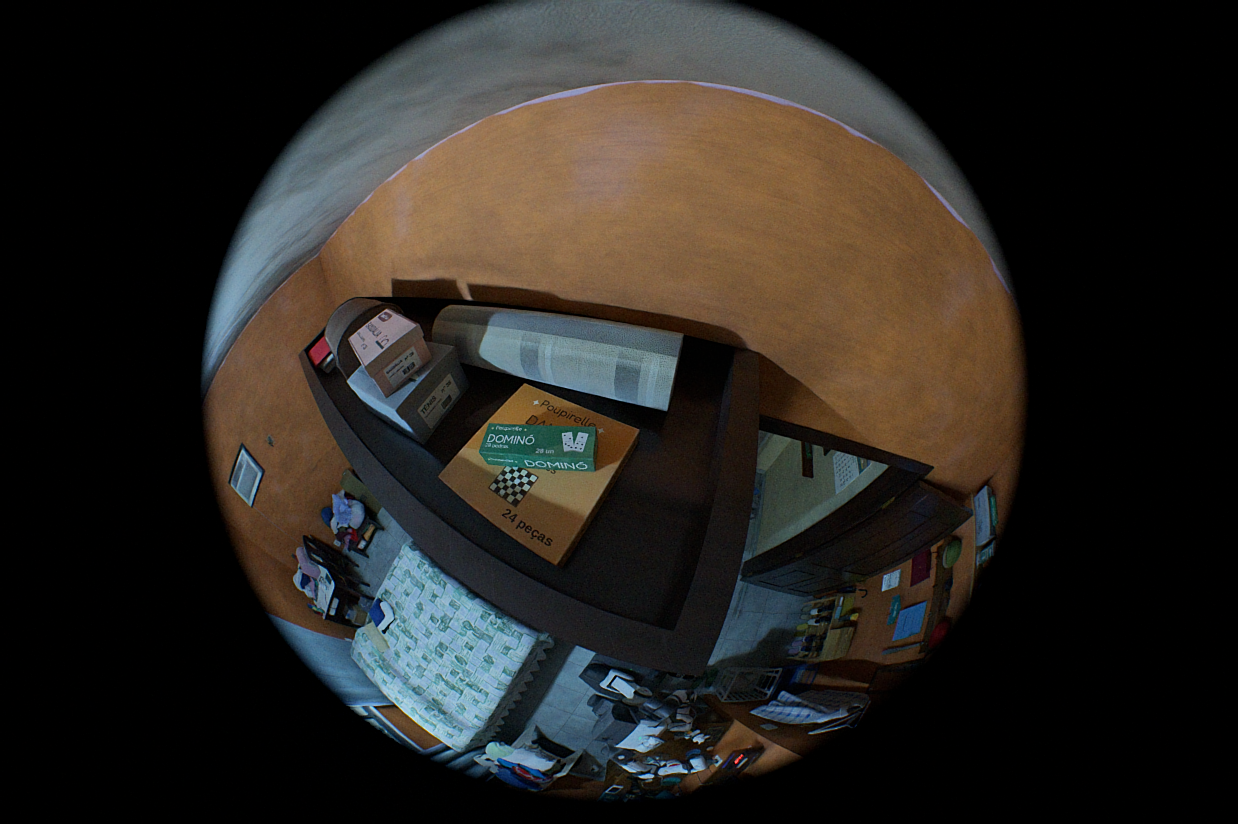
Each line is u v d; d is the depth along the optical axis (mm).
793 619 1521
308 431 1422
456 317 569
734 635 1560
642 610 296
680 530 384
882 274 296
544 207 495
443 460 471
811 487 1577
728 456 376
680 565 343
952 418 308
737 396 460
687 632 209
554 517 368
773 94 154
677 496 426
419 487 423
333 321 559
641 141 334
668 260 499
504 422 494
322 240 712
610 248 524
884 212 208
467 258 669
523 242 579
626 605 303
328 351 710
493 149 399
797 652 1192
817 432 618
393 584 1260
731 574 255
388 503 306
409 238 675
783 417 649
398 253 747
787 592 1718
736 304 506
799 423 638
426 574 1420
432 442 501
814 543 1132
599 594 316
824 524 1120
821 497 1380
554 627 217
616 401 579
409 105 105
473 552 276
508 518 363
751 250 416
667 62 138
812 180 261
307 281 1067
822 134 175
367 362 365
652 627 218
